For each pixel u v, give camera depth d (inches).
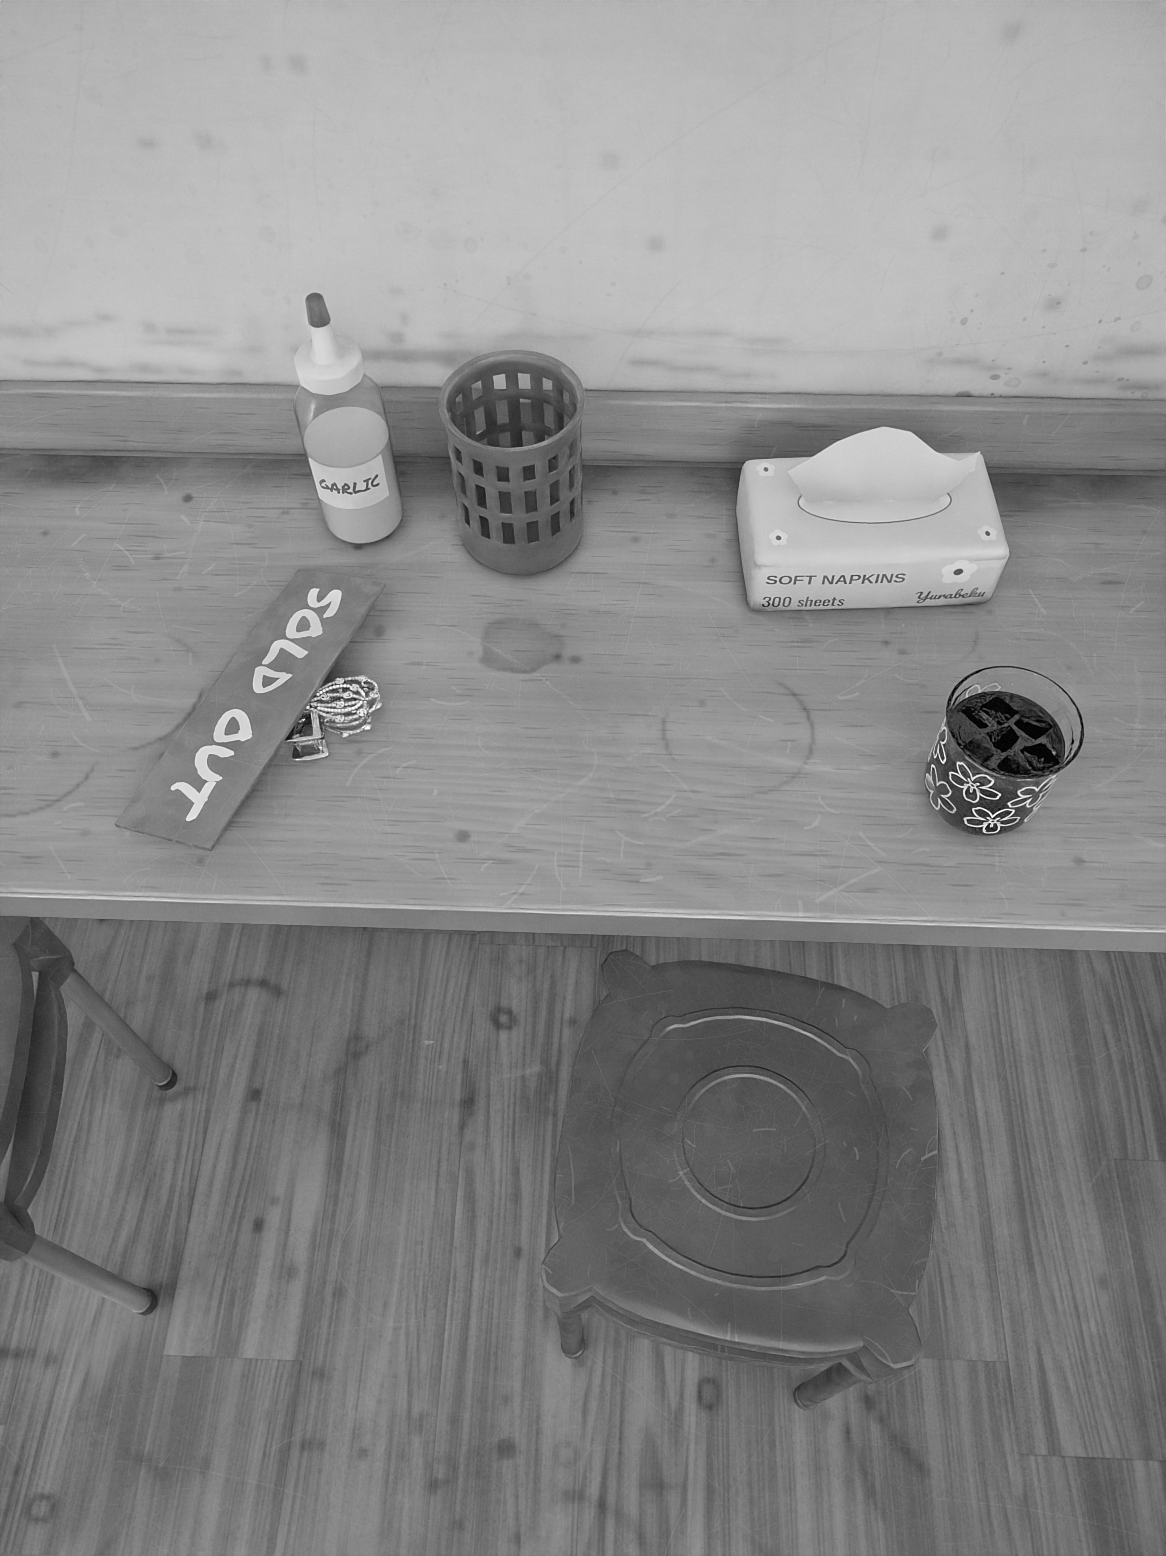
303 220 31.96
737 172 30.34
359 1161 56.81
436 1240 54.95
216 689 32.99
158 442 37.96
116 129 30.05
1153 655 33.76
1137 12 26.82
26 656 34.28
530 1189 56.05
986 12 26.94
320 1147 57.16
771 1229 37.44
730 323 34.15
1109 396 35.79
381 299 33.94
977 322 33.80
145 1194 56.17
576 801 31.61
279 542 36.35
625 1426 51.03
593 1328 52.99
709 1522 49.23
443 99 29.08
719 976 41.64
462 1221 55.36
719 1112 39.31
